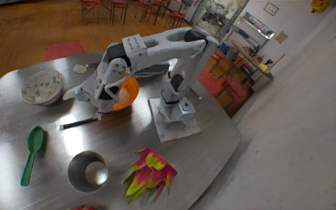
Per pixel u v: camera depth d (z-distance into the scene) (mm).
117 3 1666
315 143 152
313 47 868
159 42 163
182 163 310
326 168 97
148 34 2228
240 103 2128
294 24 1807
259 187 188
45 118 215
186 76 244
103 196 194
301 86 438
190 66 230
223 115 498
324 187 81
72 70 320
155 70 430
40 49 1013
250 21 2385
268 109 616
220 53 1880
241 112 1402
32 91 206
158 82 448
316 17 1373
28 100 178
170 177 202
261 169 235
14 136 154
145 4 2158
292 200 108
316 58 522
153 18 2992
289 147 215
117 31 1878
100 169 221
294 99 404
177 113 324
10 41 819
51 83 252
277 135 307
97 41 1519
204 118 440
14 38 870
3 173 109
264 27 2360
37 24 1189
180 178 284
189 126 375
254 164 278
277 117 418
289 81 717
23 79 221
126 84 345
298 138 210
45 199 136
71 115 253
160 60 167
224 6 6443
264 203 144
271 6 1998
